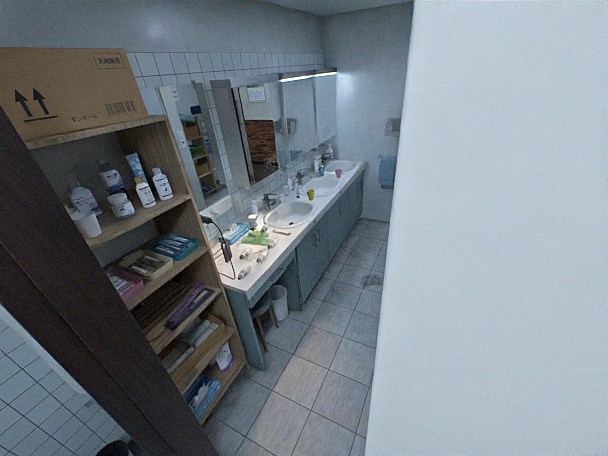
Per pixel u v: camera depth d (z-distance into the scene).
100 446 1.470
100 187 1.230
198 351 1.532
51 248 0.666
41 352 0.985
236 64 1.838
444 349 0.093
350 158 3.422
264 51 2.088
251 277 1.612
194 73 1.562
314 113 2.729
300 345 2.117
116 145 1.257
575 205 0.056
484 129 0.056
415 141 0.063
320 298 2.529
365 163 3.324
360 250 3.129
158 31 1.350
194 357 1.513
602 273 0.060
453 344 0.090
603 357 0.069
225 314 1.689
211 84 1.670
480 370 0.090
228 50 1.770
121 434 1.572
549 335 0.073
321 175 2.993
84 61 0.827
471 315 0.081
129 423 0.994
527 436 0.096
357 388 1.804
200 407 1.632
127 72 0.933
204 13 1.562
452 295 0.080
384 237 3.321
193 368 1.523
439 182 0.065
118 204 1.023
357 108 3.076
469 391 0.097
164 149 1.145
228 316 1.684
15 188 0.590
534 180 0.057
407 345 0.100
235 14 1.767
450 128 0.059
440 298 0.083
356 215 3.473
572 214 0.057
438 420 0.115
